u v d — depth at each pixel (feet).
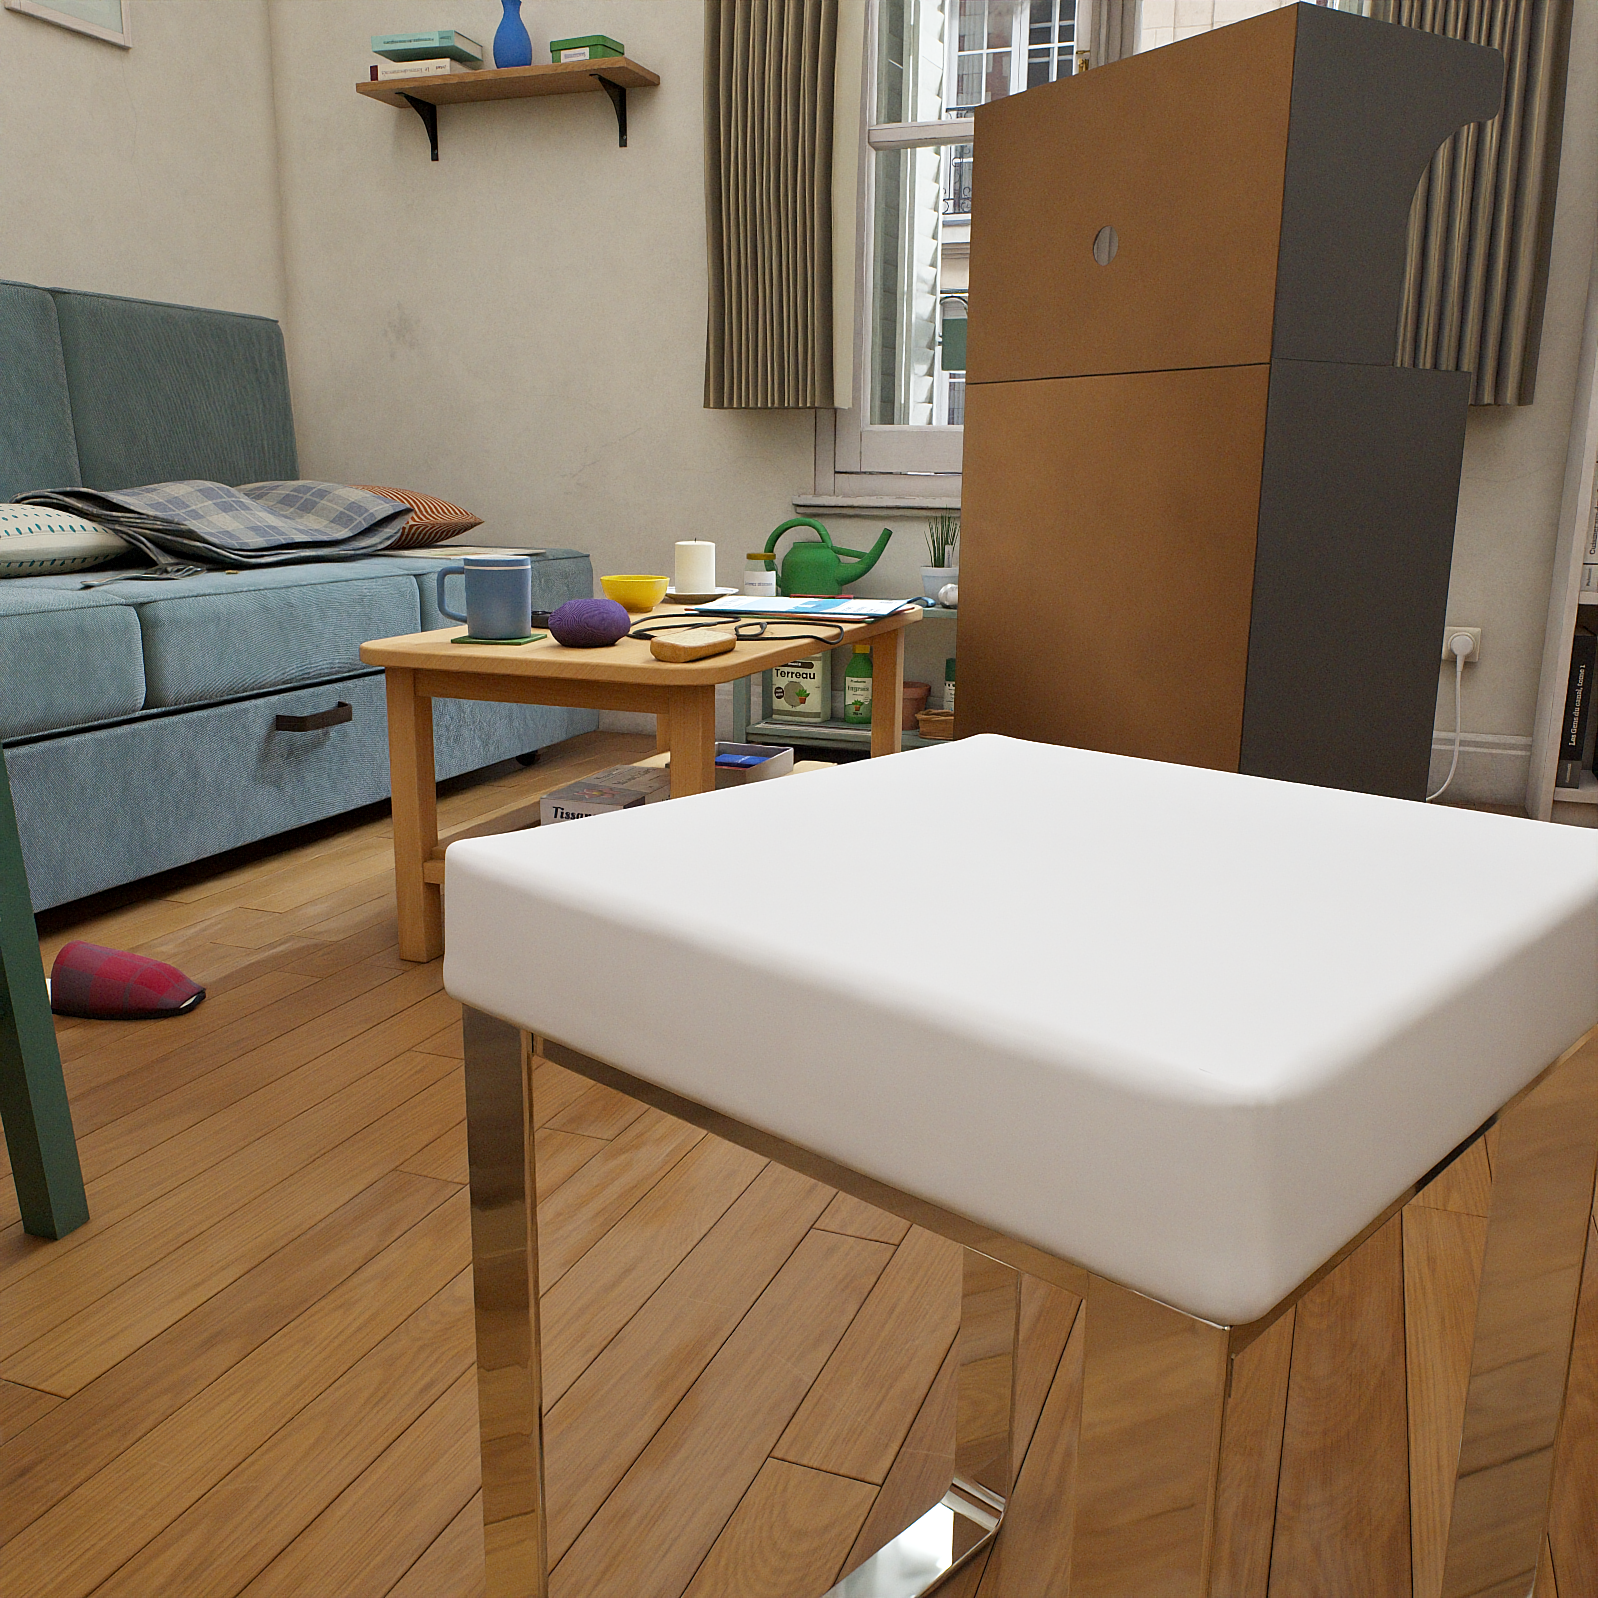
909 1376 3.339
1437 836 1.875
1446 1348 3.468
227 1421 3.157
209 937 6.375
